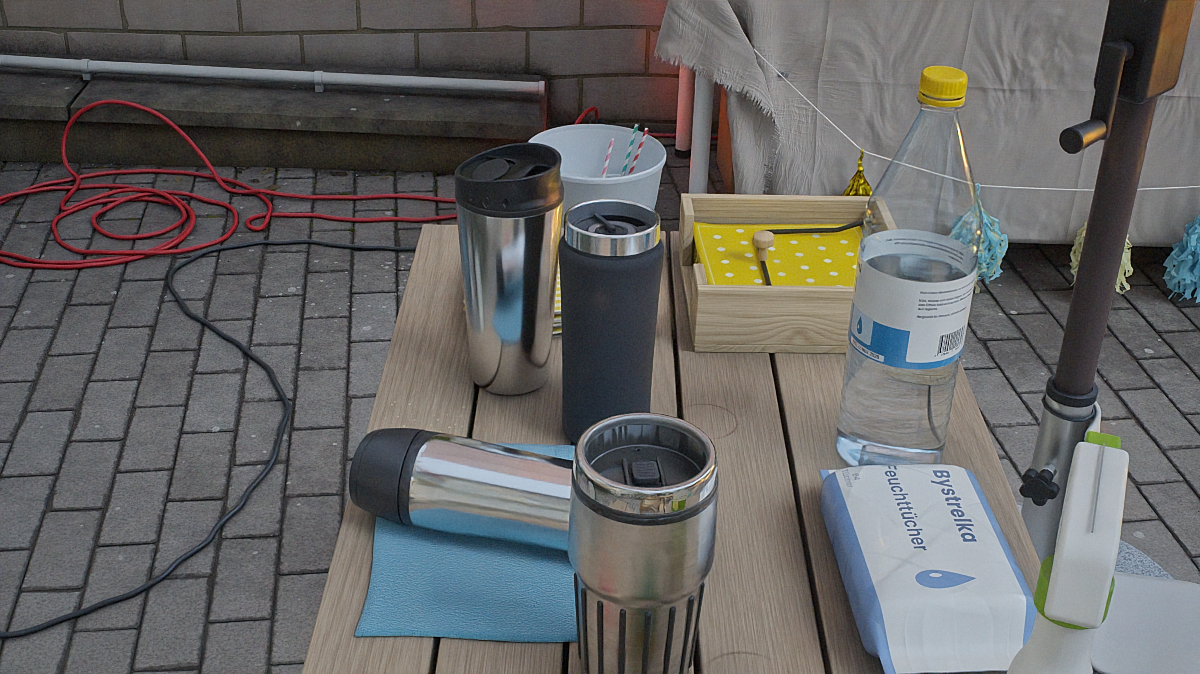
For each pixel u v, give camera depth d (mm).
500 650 918
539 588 970
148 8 3572
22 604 2072
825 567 999
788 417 1164
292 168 3455
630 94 3672
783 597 970
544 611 948
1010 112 2840
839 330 1242
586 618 843
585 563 812
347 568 985
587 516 797
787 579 987
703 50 2761
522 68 3641
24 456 2393
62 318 2801
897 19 2748
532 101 3463
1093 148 2874
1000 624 893
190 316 2810
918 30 2758
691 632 851
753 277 1294
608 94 3673
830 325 1240
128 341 2730
